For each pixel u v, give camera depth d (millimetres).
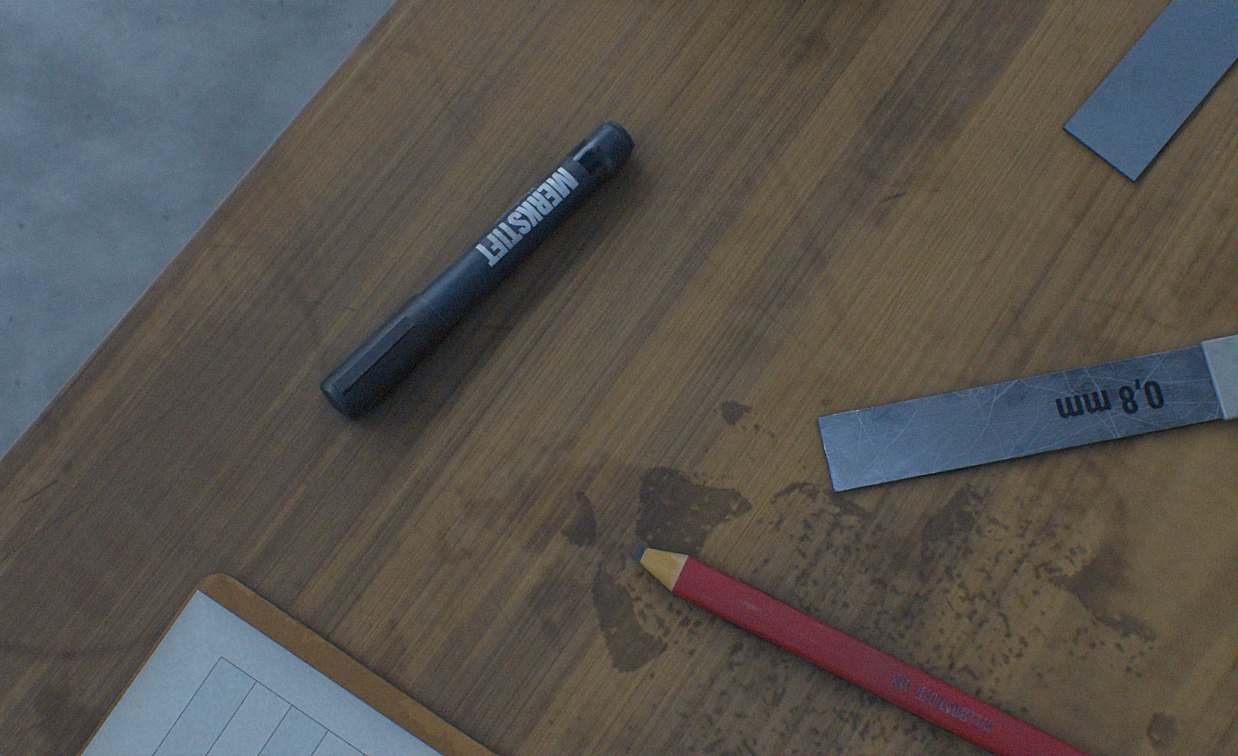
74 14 1432
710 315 457
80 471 444
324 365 453
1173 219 465
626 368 452
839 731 422
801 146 472
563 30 484
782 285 460
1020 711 424
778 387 451
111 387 451
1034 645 429
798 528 439
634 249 463
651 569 430
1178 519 439
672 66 480
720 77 479
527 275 461
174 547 438
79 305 1350
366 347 438
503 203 468
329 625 431
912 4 486
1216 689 425
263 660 425
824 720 423
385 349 434
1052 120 475
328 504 441
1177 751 421
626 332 456
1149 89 476
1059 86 478
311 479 443
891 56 481
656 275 461
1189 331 455
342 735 419
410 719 421
